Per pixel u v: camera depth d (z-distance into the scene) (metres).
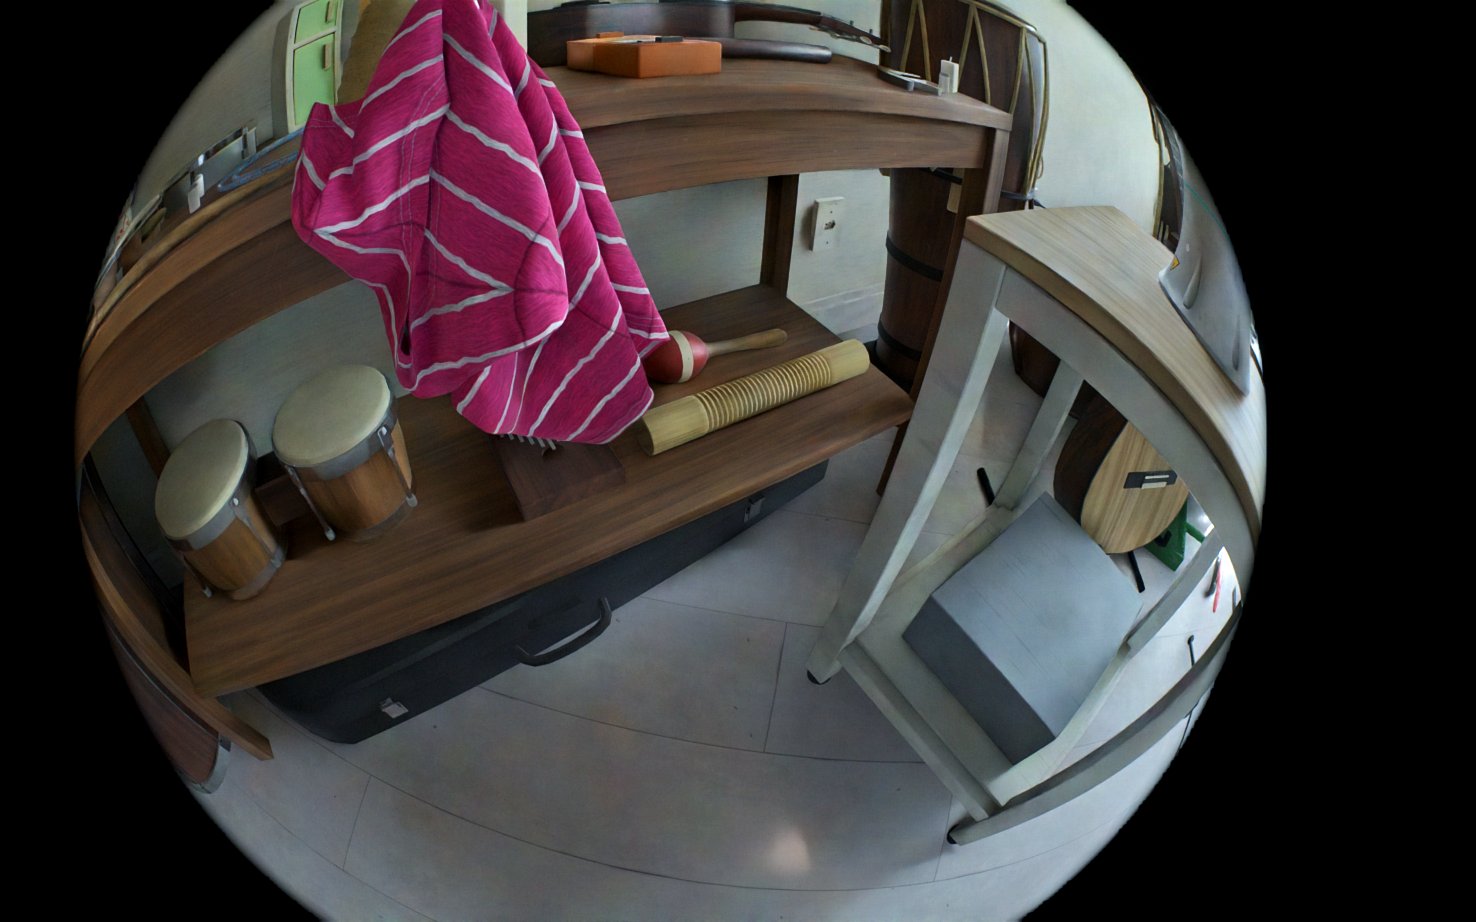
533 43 0.433
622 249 0.377
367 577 0.611
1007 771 0.484
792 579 0.877
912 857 0.531
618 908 0.506
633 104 0.328
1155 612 0.515
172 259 0.211
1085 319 0.257
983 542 0.734
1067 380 0.607
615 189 0.383
